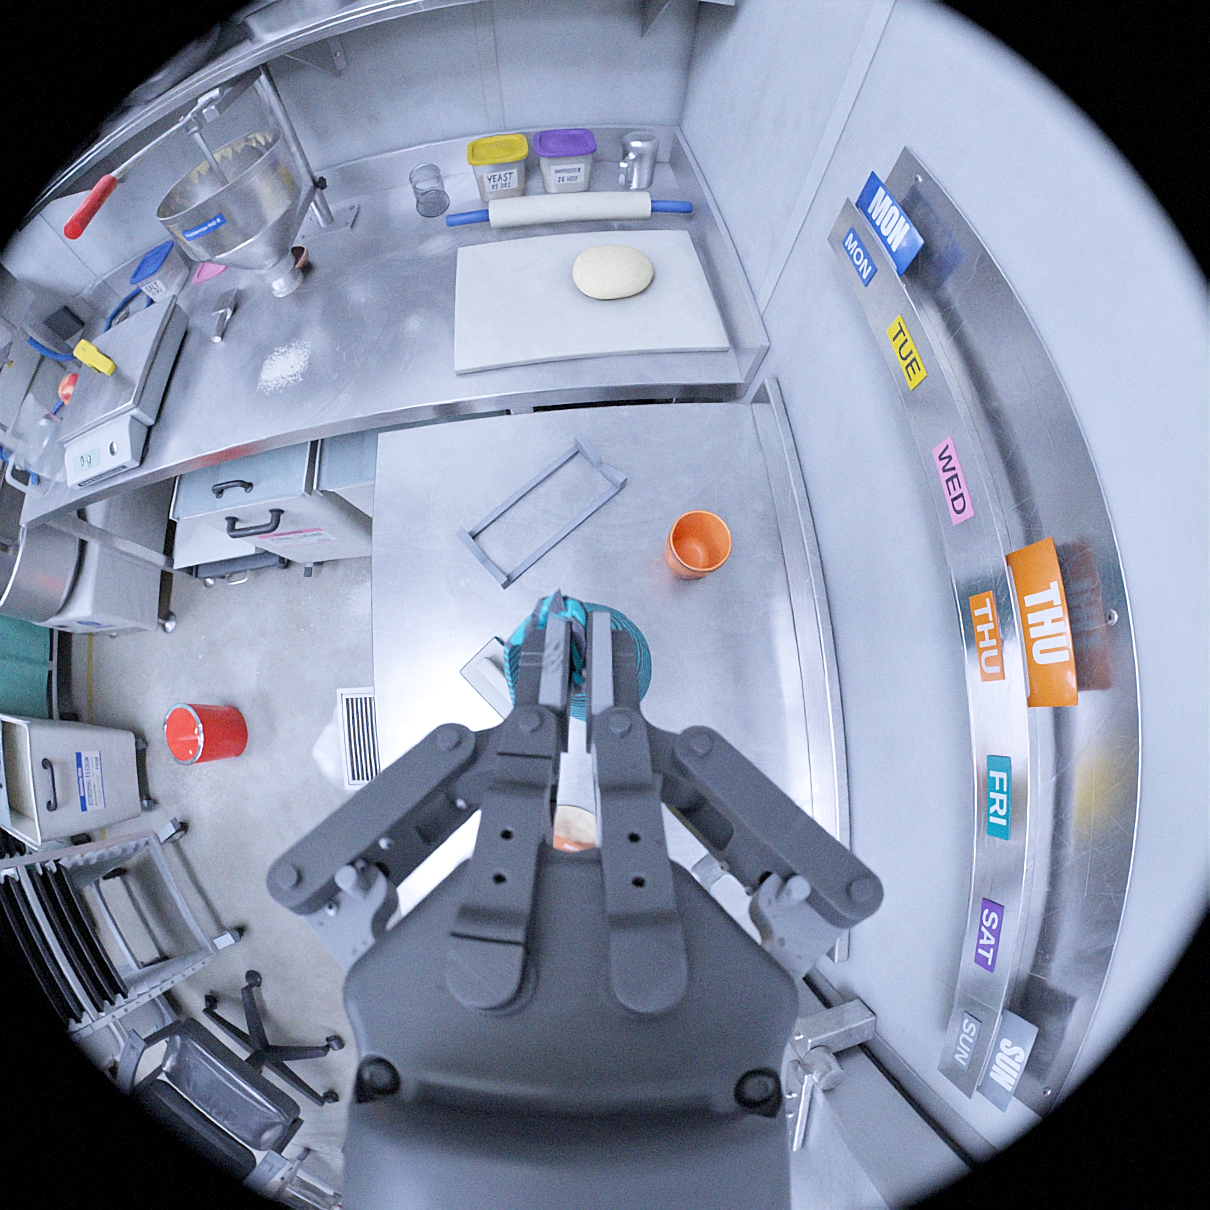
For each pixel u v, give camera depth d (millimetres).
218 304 723
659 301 729
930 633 373
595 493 654
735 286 666
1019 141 136
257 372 713
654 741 114
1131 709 160
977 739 274
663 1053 57
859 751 501
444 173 817
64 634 1443
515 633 151
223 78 285
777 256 533
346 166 724
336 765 1416
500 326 712
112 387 606
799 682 612
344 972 1263
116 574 1162
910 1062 291
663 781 109
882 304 320
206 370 716
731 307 702
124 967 1026
